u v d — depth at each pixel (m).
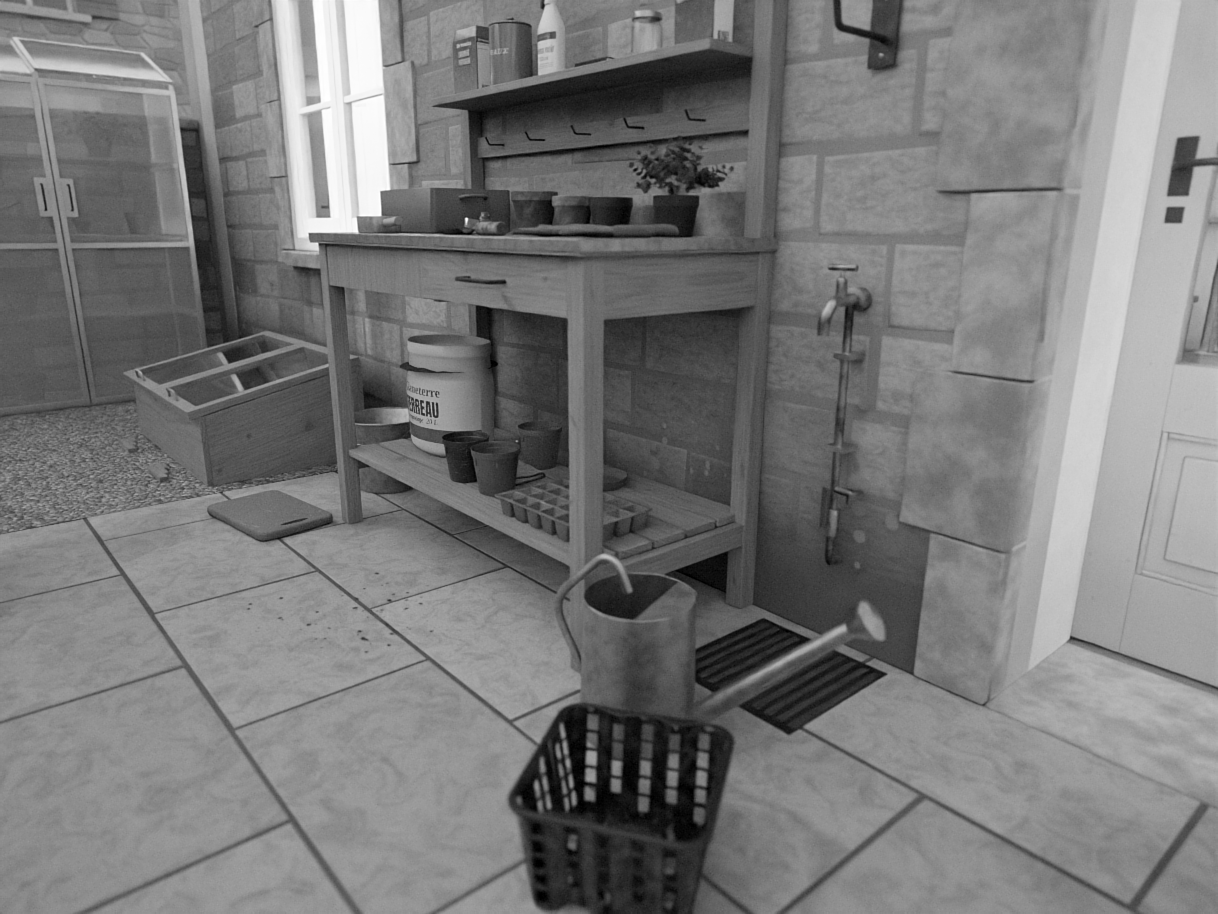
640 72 1.926
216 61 4.420
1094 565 1.847
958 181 1.498
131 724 1.574
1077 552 1.822
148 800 1.367
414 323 3.222
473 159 2.634
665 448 2.240
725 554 2.130
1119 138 1.498
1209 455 1.655
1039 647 1.791
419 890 1.184
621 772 1.442
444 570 2.279
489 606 2.066
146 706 1.633
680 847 1.026
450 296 1.896
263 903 1.160
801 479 1.909
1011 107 1.408
